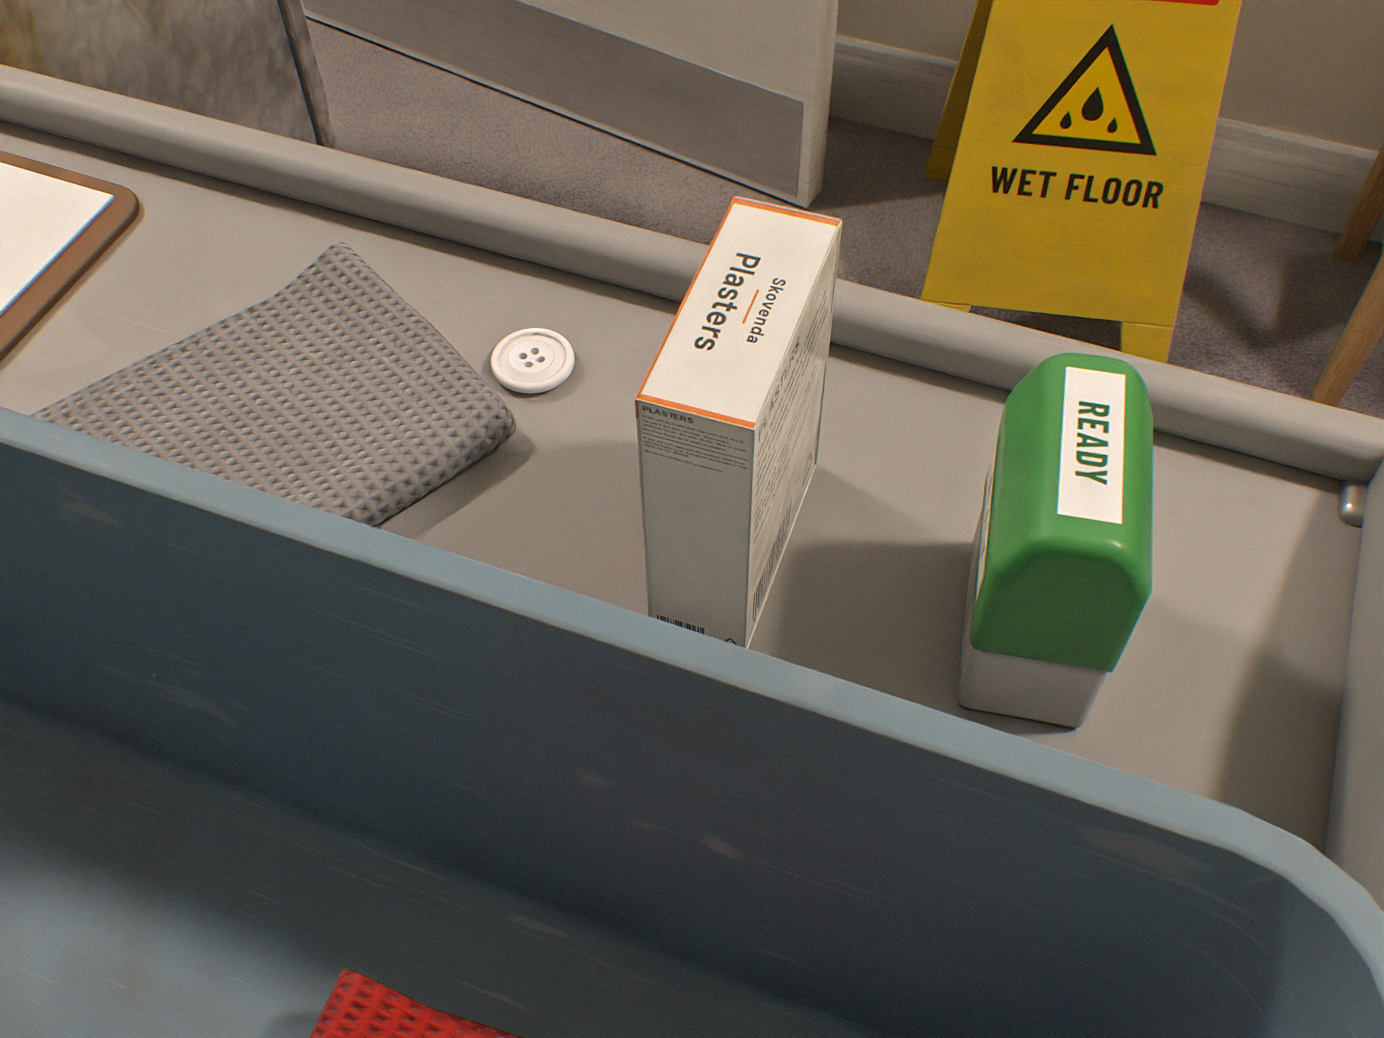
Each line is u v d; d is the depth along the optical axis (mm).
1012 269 1555
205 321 429
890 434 399
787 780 232
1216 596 364
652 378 290
